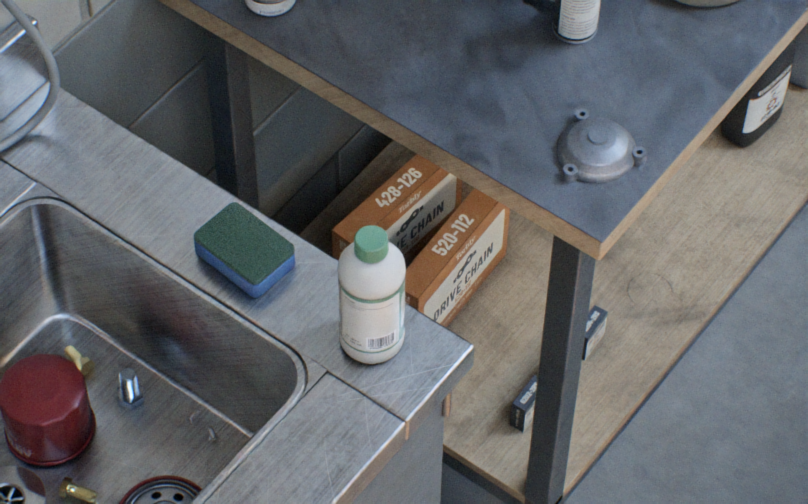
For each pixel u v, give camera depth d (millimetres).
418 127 2334
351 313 2078
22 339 2405
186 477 2303
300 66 2394
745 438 3147
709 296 3024
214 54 2556
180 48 2627
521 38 2416
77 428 2286
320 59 2394
